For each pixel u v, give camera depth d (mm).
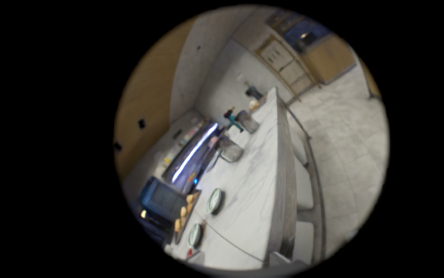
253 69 2067
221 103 3006
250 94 2148
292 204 218
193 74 1749
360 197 349
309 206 541
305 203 500
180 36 576
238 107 2995
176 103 2008
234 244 106
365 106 595
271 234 92
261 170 201
